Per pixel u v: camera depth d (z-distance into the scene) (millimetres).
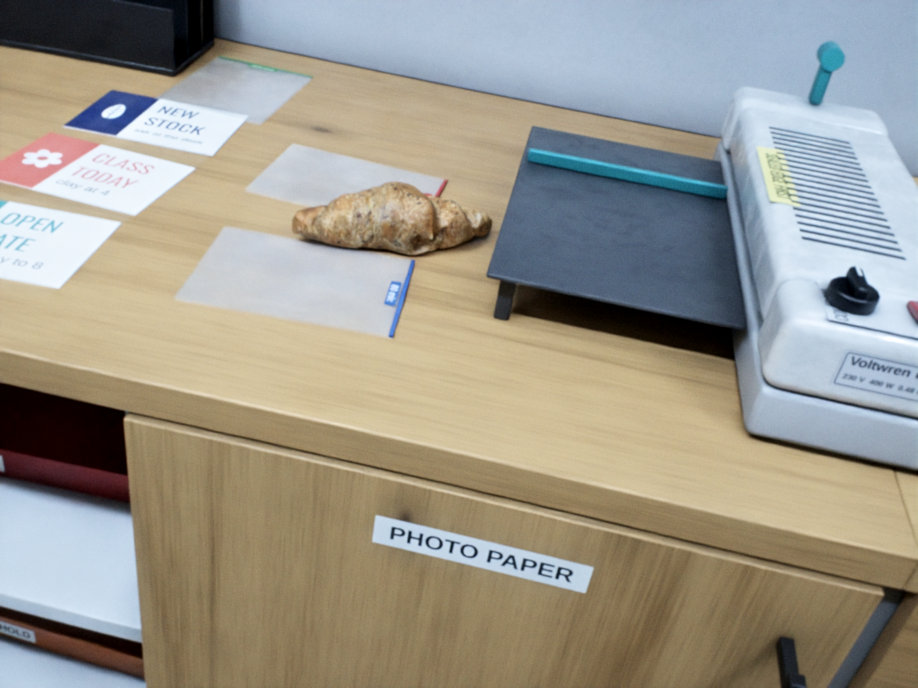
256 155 849
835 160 760
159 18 942
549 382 619
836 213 670
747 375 609
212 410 565
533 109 1051
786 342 548
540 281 639
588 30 1016
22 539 803
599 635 605
